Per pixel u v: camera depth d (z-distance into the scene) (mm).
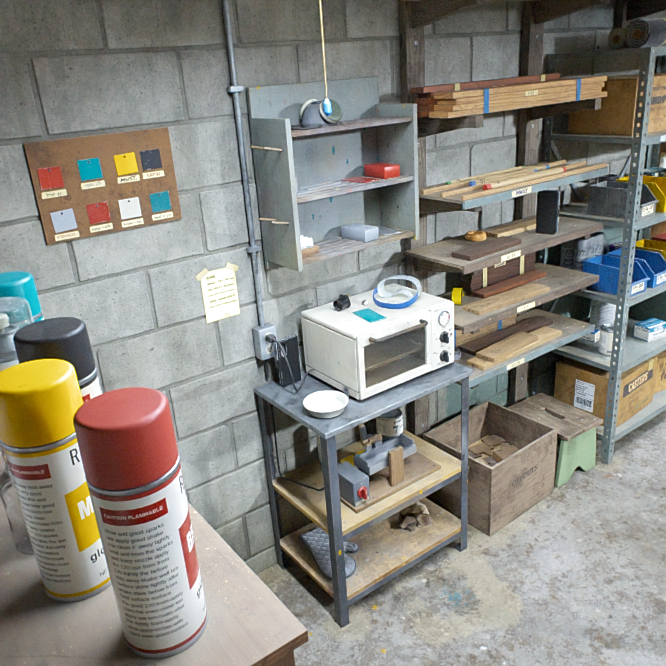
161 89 1893
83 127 1796
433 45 2442
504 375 3254
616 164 3347
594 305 3339
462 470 2518
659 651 2162
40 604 565
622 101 2671
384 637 2289
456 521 2651
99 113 1811
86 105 1786
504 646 2221
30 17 1654
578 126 2873
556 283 2796
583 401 3245
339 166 2301
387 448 2478
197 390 2231
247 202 2130
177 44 1888
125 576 476
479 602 2407
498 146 2793
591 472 3099
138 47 1829
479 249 2446
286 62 2106
